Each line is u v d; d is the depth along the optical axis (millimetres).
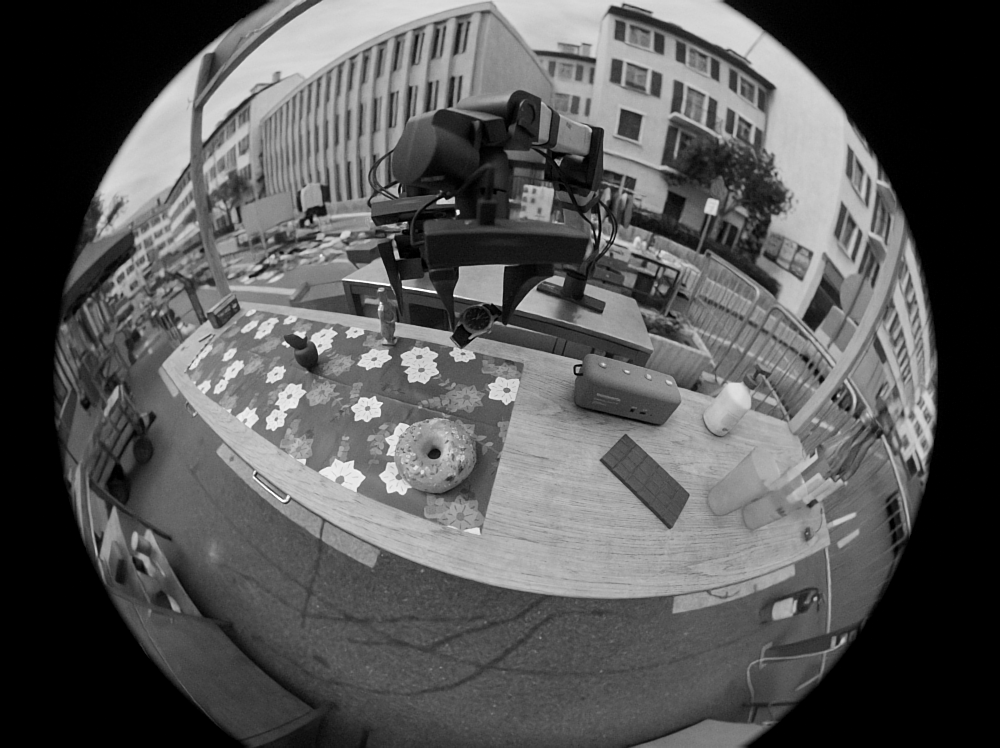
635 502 303
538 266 217
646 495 304
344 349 481
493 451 352
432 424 331
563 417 408
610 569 236
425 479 279
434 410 393
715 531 255
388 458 324
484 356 500
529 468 338
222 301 514
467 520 278
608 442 377
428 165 136
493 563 243
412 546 246
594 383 373
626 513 291
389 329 468
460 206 206
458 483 296
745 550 218
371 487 290
